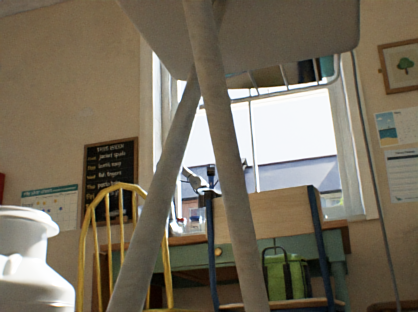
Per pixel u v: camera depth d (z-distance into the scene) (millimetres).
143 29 846
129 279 323
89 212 1747
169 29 849
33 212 1066
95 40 3491
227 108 382
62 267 2979
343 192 2813
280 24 852
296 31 874
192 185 2444
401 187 2594
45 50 3588
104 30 3499
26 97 3492
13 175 3301
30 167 3284
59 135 3306
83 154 3204
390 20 2926
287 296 1672
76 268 2952
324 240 1928
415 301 1878
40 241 1081
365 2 3010
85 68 3433
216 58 372
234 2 790
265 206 1622
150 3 782
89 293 2877
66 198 3123
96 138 3217
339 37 898
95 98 3325
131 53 3367
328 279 1491
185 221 2925
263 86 1083
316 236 1527
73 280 2932
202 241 2024
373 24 2947
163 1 779
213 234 1647
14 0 3766
